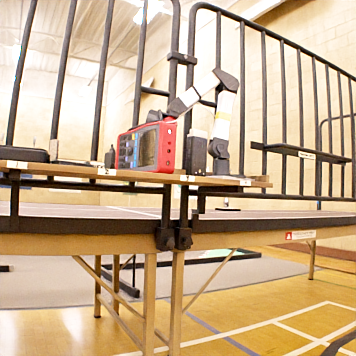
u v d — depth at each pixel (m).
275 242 1.624
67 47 1.036
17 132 14.717
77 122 16.380
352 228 2.056
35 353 1.386
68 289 2.532
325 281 3.096
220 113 1.169
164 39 10.771
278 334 1.819
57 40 12.009
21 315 1.842
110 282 2.882
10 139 0.935
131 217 1.243
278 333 1.835
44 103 15.456
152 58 11.625
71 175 0.893
